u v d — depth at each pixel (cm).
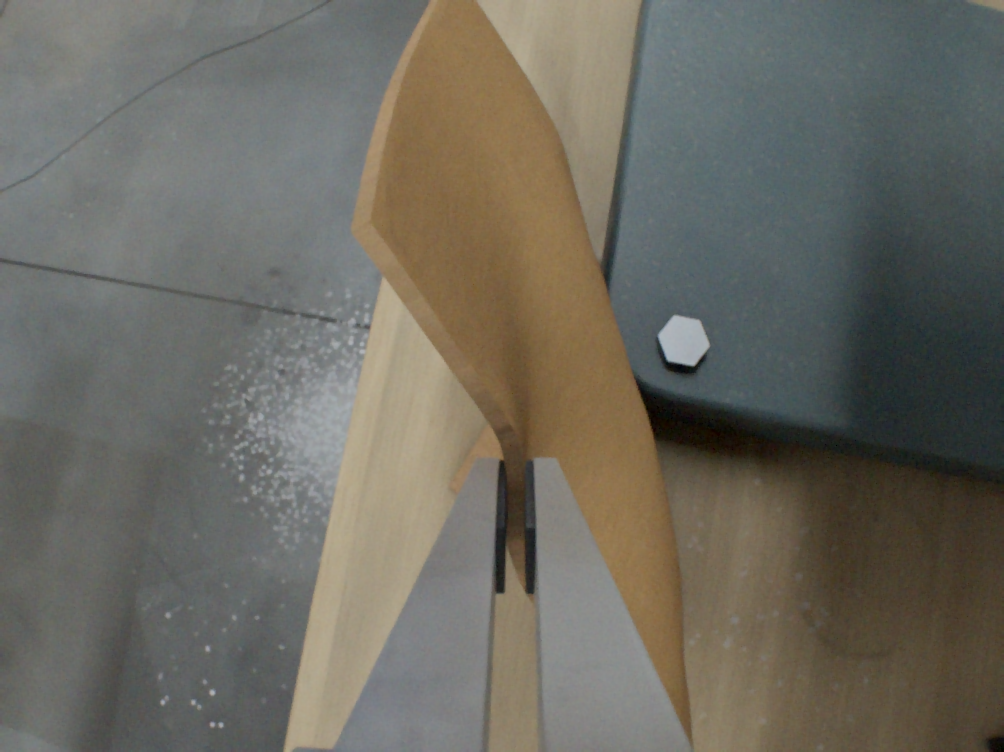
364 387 31.0
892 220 28.2
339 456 121.2
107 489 121.1
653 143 29.0
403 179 15.8
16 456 122.6
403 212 15.1
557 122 33.0
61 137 134.3
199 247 128.8
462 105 20.6
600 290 25.0
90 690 114.7
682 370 27.3
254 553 118.6
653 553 23.8
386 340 31.3
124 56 137.3
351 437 30.6
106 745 112.9
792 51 29.7
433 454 30.4
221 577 117.9
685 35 30.0
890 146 28.8
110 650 115.9
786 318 27.5
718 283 27.9
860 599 28.7
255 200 130.1
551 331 22.1
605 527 22.6
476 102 21.5
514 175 22.1
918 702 27.8
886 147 28.8
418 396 30.8
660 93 29.5
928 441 26.5
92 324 126.7
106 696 114.5
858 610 28.7
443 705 11.0
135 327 126.3
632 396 25.2
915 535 29.1
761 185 28.6
